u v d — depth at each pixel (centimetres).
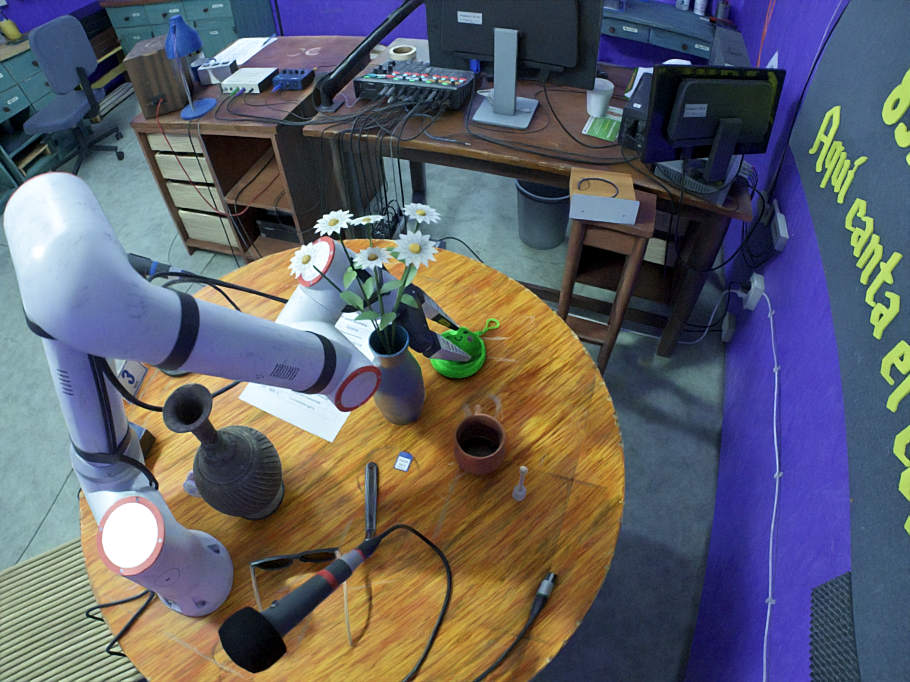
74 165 298.8
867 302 83.0
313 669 70.7
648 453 170.8
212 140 177.3
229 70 179.3
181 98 170.7
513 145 146.4
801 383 115.3
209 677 68.8
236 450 74.3
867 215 87.4
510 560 81.0
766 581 102.1
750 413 149.0
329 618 75.8
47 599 100.8
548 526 84.1
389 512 86.3
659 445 172.3
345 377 71.4
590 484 88.1
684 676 126.6
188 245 227.2
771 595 96.9
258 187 196.9
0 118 252.7
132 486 67.8
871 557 64.2
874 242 82.7
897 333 71.5
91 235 41.4
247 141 197.7
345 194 171.3
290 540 83.4
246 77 175.4
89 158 301.6
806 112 127.0
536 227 216.3
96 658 93.5
